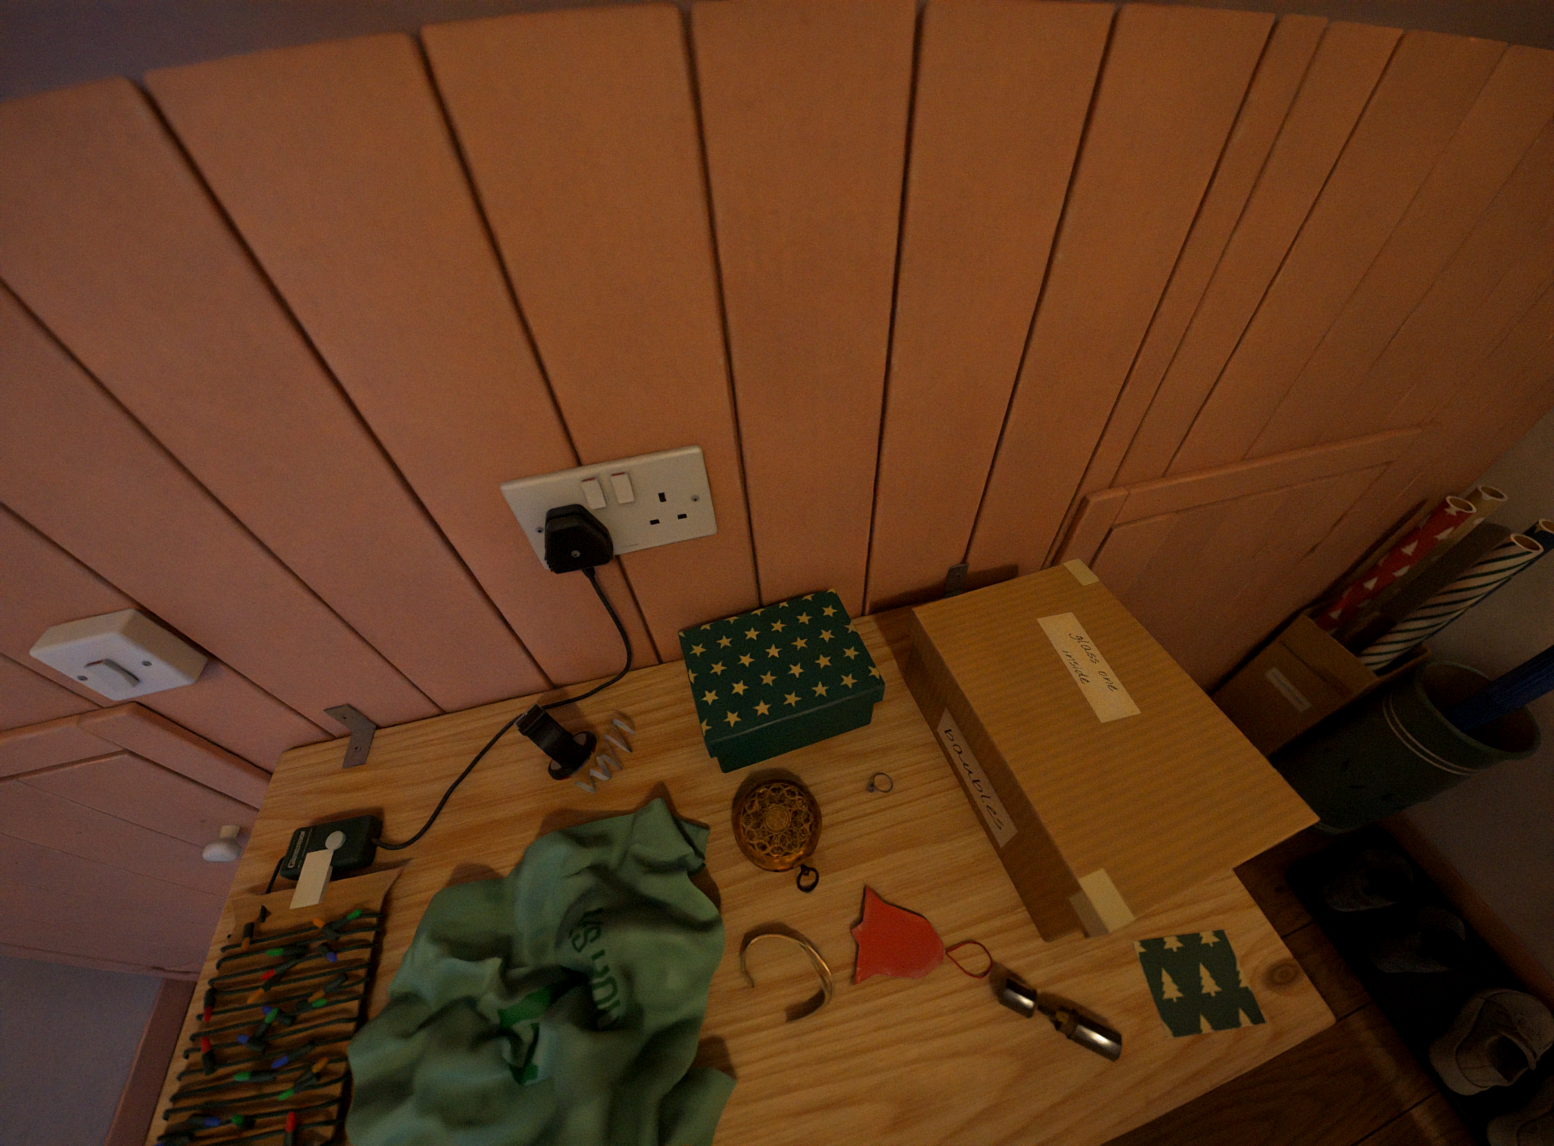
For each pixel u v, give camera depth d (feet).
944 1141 1.011
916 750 1.611
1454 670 2.843
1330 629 3.214
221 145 0.681
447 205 0.818
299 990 1.163
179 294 0.786
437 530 1.270
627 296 0.998
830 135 0.889
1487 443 2.430
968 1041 1.125
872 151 0.923
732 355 1.149
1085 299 1.261
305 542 1.177
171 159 0.671
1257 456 1.948
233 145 0.685
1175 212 1.146
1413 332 1.656
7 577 1.016
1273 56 0.942
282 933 1.247
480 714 1.747
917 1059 1.107
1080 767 1.173
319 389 0.957
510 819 1.504
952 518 1.741
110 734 1.369
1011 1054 1.104
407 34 0.664
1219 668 3.852
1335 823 3.369
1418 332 1.662
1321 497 2.240
